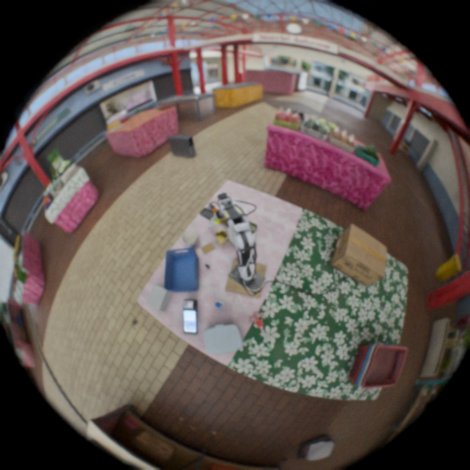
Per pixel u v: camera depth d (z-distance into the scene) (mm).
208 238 1139
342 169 2004
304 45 2606
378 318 782
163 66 4793
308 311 872
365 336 734
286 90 7428
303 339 786
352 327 785
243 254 747
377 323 764
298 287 953
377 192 1869
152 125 2887
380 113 8533
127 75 3514
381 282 921
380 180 1688
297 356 733
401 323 710
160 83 5758
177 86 6261
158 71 4861
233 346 691
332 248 1087
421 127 2915
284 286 960
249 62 10820
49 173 2891
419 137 3506
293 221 1210
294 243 1112
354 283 941
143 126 2675
